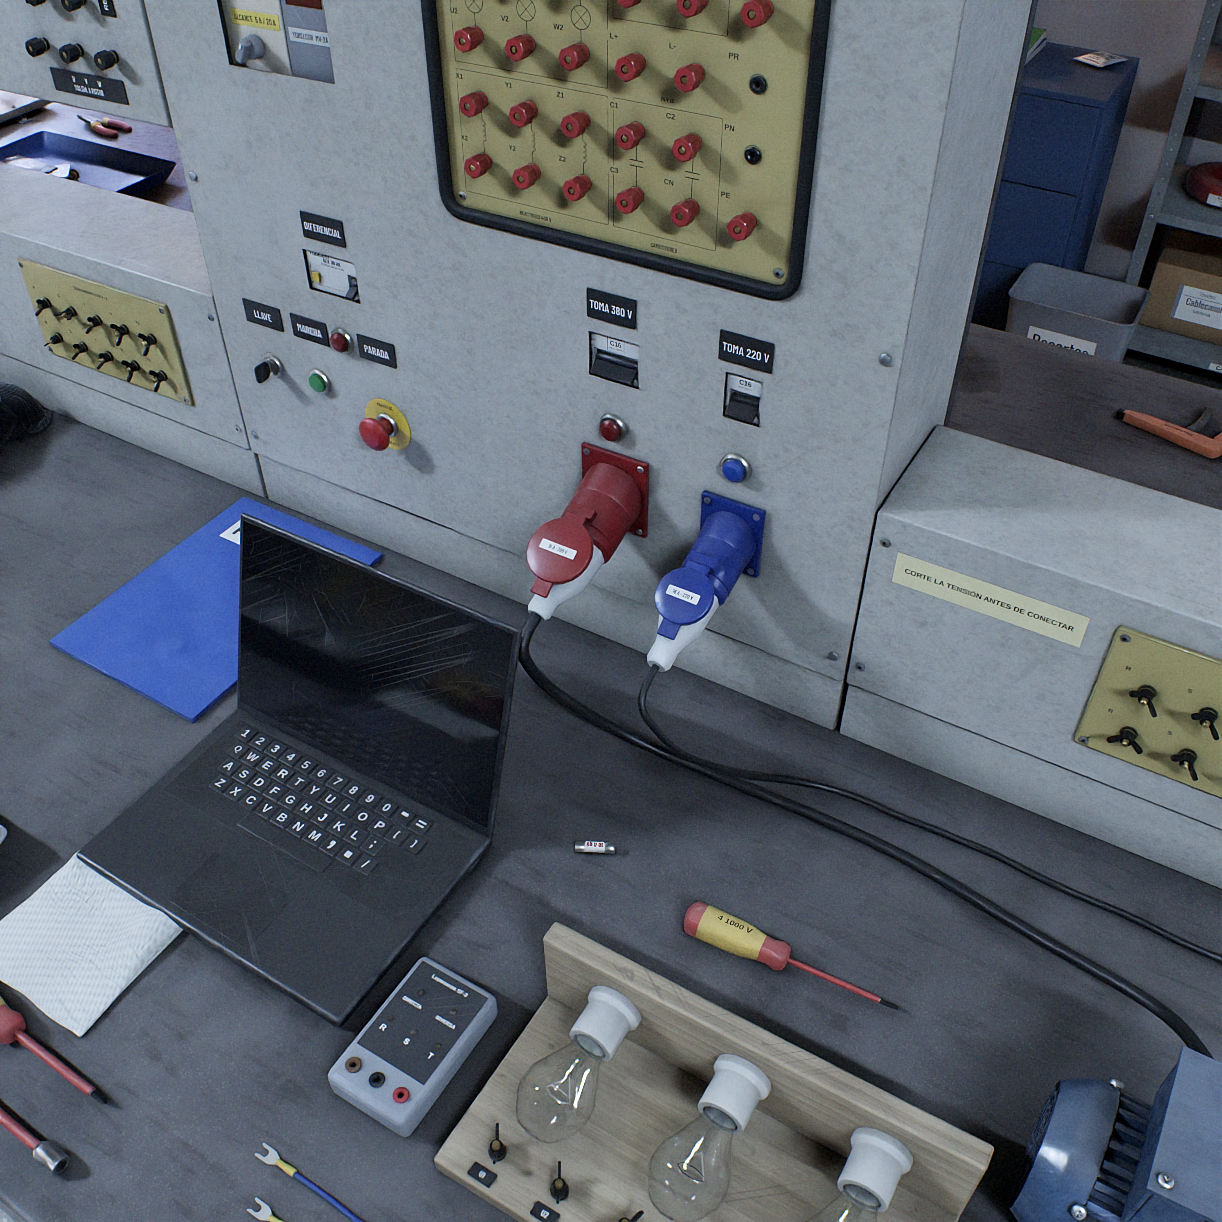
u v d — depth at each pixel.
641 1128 0.877
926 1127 0.785
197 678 1.258
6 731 1.210
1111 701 0.983
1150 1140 0.744
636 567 1.206
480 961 1.008
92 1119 0.900
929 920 1.034
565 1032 0.936
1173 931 1.021
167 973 0.998
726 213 0.911
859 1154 0.800
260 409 1.390
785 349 0.953
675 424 1.064
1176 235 3.351
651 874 1.074
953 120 0.795
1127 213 3.475
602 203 0.966
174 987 0.988
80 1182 0.862
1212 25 2.714
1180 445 1.591
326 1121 0.901
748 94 0.842
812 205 0.865
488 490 1.257
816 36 0.784
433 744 1.082
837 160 0.833
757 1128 0.876
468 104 0.954
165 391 1.469
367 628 1.077
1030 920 1.033
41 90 1.254
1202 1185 0.688
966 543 0.972
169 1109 0.907
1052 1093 0.846
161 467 1.569
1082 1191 0.751
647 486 1.123
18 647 1.306
